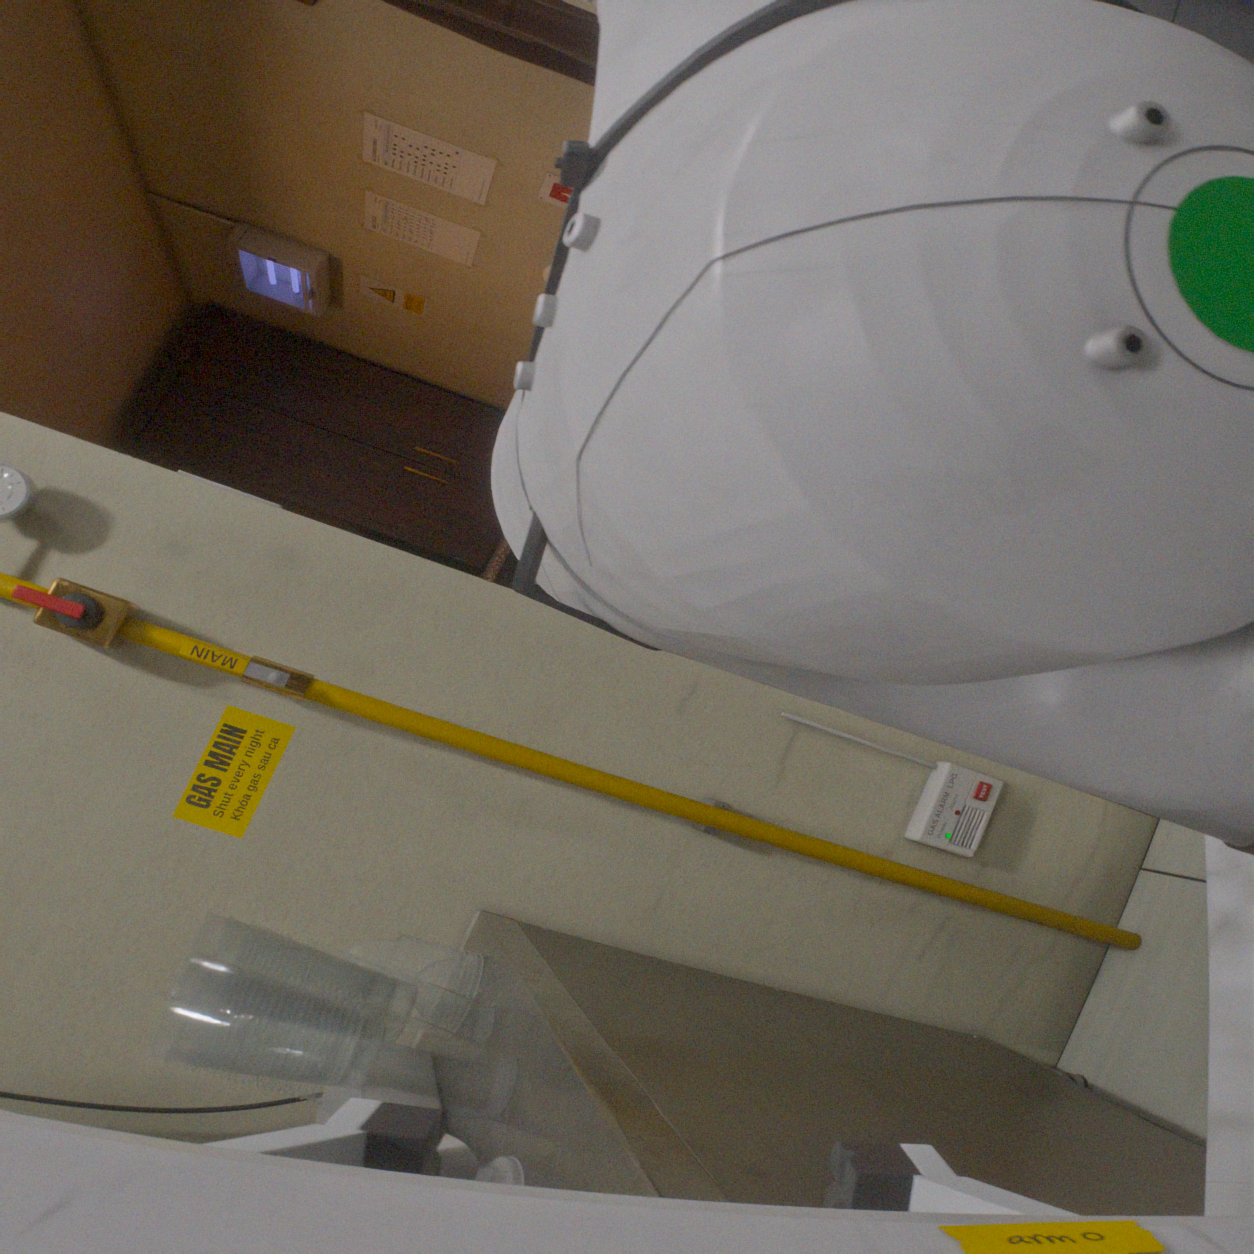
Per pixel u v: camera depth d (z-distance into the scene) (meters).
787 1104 0.650
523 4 1.466
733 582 0.128
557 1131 0.575
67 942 0.981
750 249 0.095
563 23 1.495
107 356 2.992
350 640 1.073
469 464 3.579
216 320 3.380
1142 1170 0.711
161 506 1.030
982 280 0.086
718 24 0.136
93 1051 0.979
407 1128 0.137
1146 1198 0.632
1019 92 0.087
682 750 1.157
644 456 0.122
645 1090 0.594
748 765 1.176
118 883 0.998
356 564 1.078
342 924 1.053
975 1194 0.124
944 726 0.245
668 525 0.128
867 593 0.110
